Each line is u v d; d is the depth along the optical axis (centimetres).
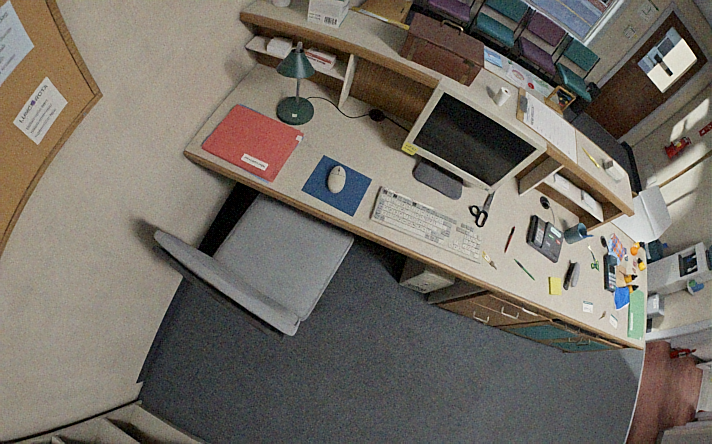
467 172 100.6
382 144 113.1
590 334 112.8
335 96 118.8
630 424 146.4
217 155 97.5
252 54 111.1
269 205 123.9
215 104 104.1
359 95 118.1
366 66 103.4
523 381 156.2
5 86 22.1
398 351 153.6
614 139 304.2
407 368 150.5
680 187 192.4
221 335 139.9
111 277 77.7
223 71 97.5
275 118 109.0
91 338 70.8
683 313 145.9
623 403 155.9
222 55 91.1
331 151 107.5
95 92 45.6
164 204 98.5
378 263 171.8
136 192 78.9
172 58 67.7
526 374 158.4
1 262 31.4
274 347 143.2
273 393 133.2
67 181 48.6
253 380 134.0
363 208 101.0
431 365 153.1
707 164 149.0
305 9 90.5
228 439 117.5
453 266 98.8
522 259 105.4
